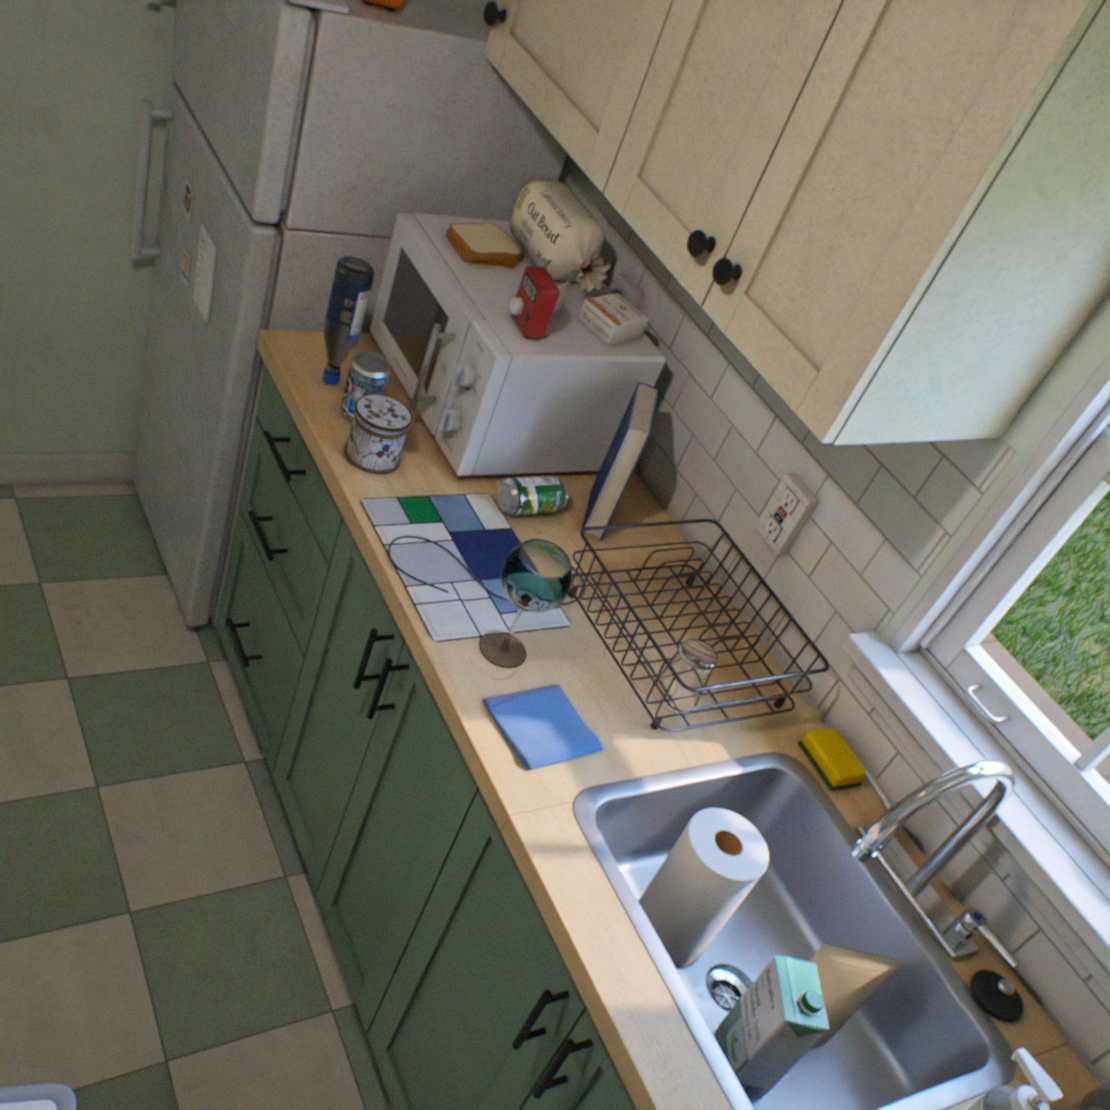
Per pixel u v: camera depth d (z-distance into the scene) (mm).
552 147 2326
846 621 1895
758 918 1838
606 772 1719
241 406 2448
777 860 1892
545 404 2064
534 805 1632
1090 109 1251
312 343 2285
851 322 1416
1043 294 1441
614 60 1773
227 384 2404
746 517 2071
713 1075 1426
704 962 1748
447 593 1888
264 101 2057
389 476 2064
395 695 1945
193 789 2581
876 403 1456
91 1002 2199
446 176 2272
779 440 1985
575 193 2430
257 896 2445
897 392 1458
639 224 1742
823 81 1426
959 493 1694
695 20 1606
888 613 1821
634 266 2279
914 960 1682
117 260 2773
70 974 2224
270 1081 2193
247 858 2500
